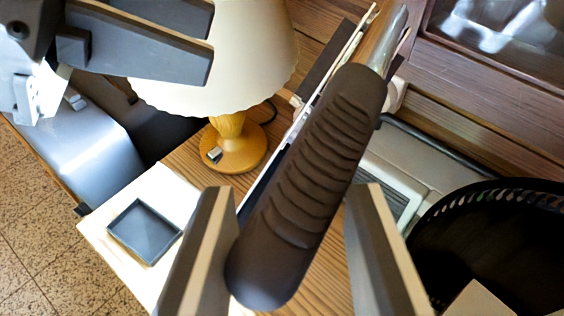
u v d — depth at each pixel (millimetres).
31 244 1489
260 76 443
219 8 371
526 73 286
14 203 1604
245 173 673
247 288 81
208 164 668
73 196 970
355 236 88
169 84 425
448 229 315
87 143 670
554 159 451
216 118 596
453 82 330
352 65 134
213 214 90
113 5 179
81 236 1505
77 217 1557
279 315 527
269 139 719
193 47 159
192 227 85
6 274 1418
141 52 156
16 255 1464
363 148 114
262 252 85
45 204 1598
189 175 673
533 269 333
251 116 756
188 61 162
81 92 757
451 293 457
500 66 295
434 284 454
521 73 287
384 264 72
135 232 606
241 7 384
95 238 603
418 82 364
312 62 635
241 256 84
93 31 146
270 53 437
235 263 83
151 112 778
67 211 1575
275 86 468
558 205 269
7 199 1616
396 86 509
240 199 641
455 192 247
